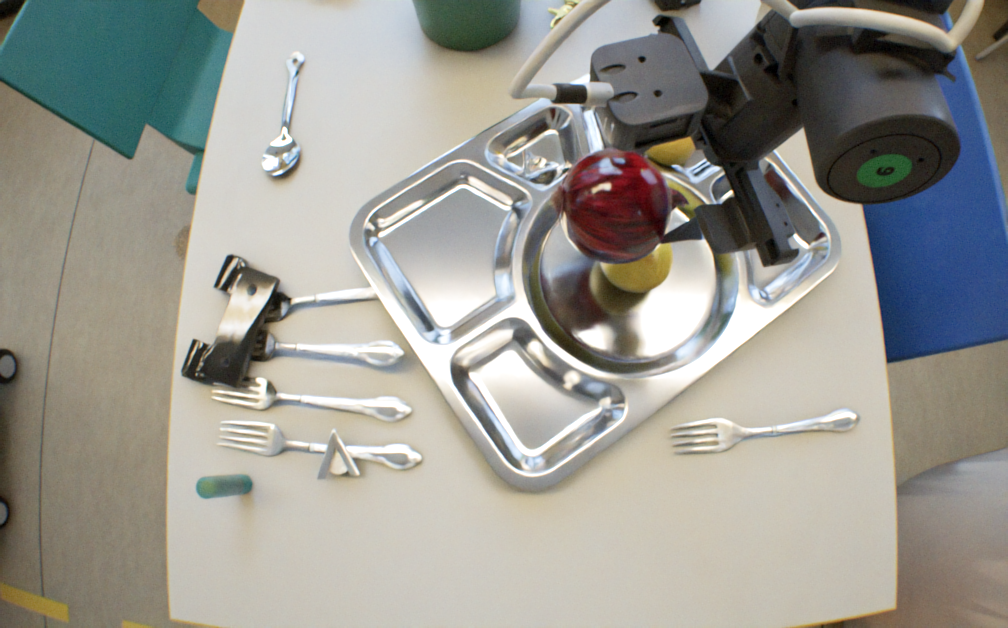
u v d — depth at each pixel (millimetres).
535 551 455
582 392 475
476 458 472
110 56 657
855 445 473
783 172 510
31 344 1238
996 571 591
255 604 441
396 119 542
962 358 1238
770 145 280
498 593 447
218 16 1462
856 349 493
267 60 561
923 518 827
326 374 486
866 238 517
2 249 1301
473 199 516
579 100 233
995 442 1190
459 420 453
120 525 1142
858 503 461
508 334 482
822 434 475
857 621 891
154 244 1298
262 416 478
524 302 475
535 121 521
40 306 1262
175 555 448
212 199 524
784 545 454
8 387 1210
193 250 512
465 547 455
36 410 1199
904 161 190
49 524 1134
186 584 442
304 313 498
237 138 539
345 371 487
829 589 445
